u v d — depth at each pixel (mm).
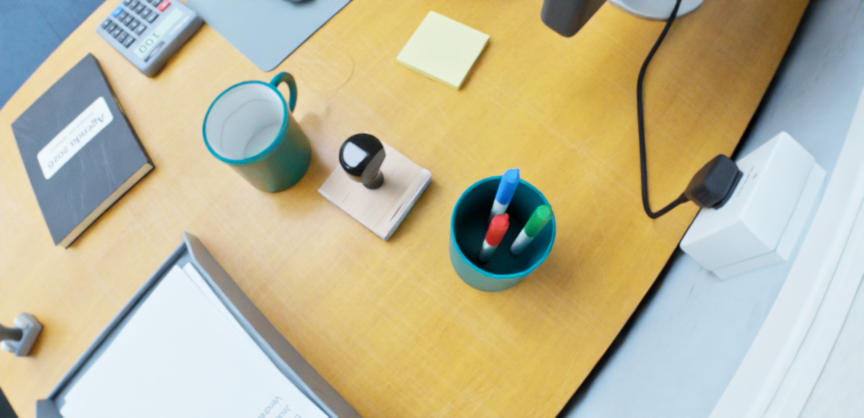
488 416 395
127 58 487
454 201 455
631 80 500
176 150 468
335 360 408
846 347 159
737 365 232
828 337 166
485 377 405
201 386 383
